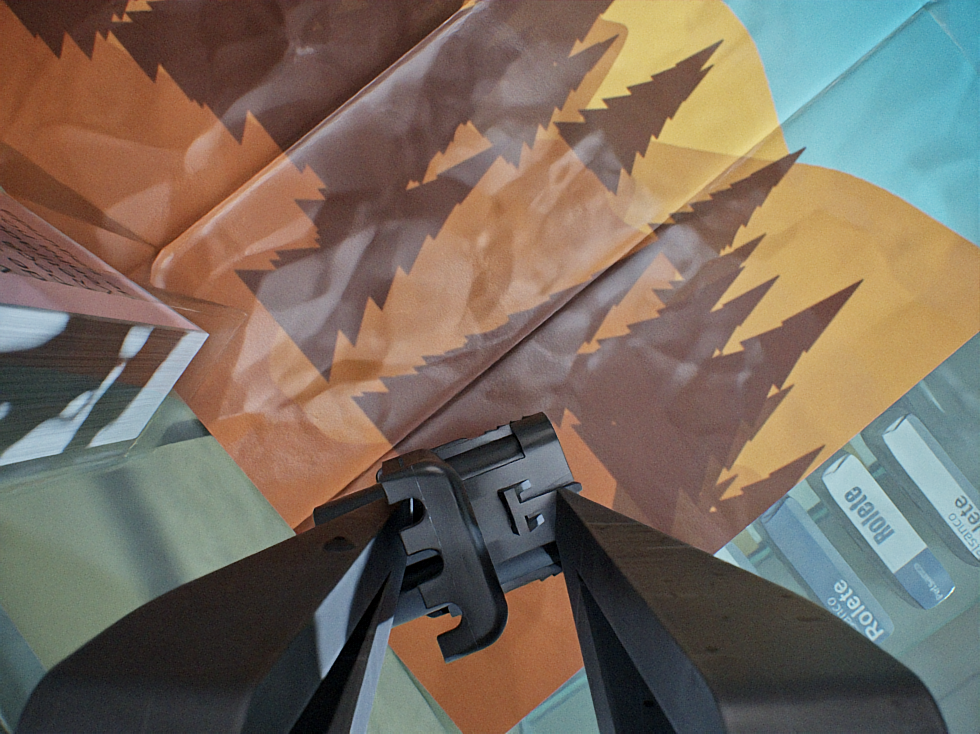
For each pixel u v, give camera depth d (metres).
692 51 0.202
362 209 0.198
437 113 0.199
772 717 0.068
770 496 0.202
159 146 0.196
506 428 0.157
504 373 0.199
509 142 0.200
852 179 0.203
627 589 0.096
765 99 0.202
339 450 0.197
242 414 0.196
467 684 0.198
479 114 0.199
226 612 0.085
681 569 0.099
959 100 0.205
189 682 0.070
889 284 0.203
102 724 0.067
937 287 0.204
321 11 0.198
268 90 0.197
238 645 0.077
